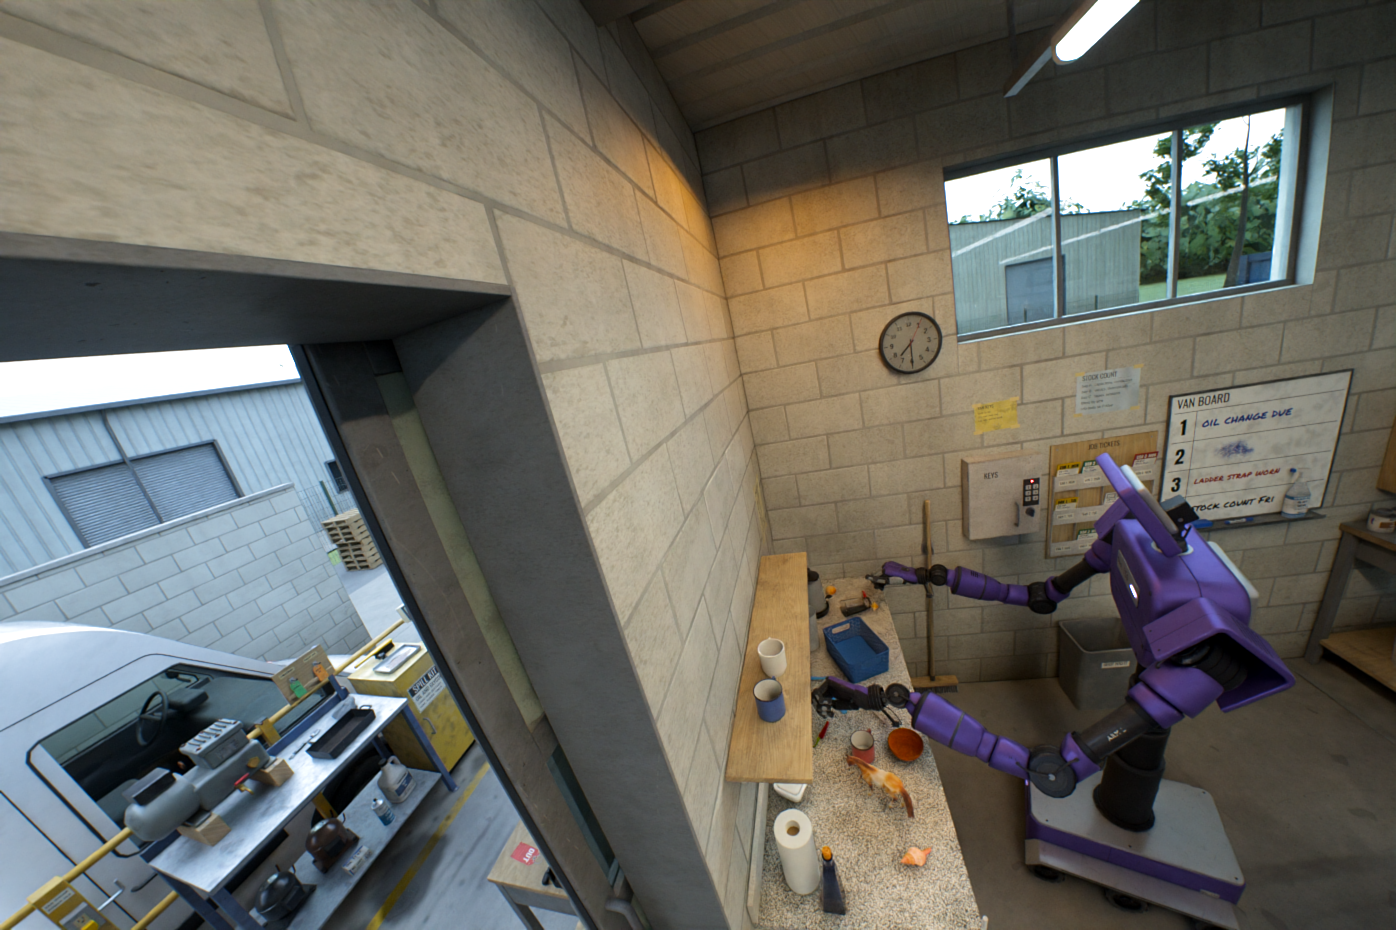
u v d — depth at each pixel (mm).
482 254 439
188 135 204
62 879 1284
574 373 599
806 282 2014
